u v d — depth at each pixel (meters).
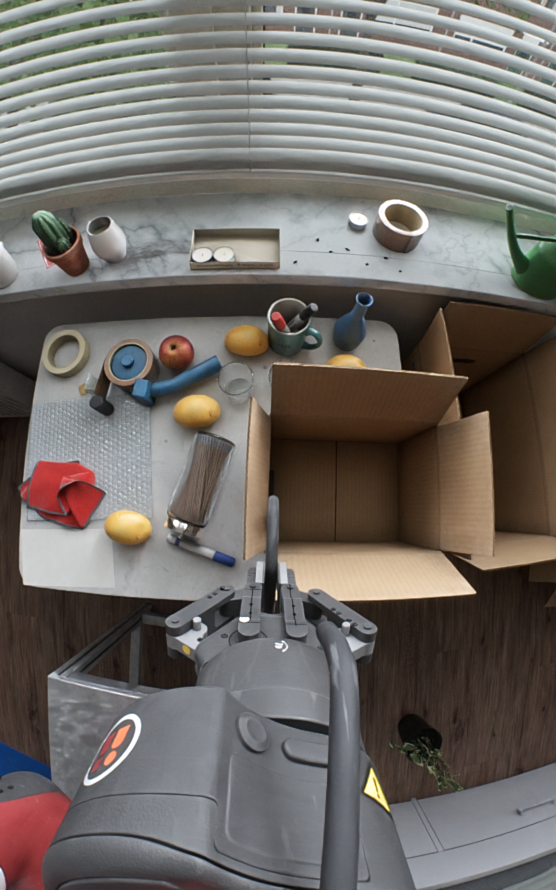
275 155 0.434
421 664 1.220
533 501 0.732
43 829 0.250
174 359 0.595
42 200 0.556
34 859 0.219
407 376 0.400
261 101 0.348
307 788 0.068
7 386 0.943
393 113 0.354
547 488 0.686
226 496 0.614
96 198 0.578
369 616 1.254
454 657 1.226
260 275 0.569
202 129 0.387
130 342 0.604
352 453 0.631
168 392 0.607
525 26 0.209
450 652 1.230
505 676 1.210
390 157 0.421
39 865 0.219
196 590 0.582
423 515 0.509
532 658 1.225
